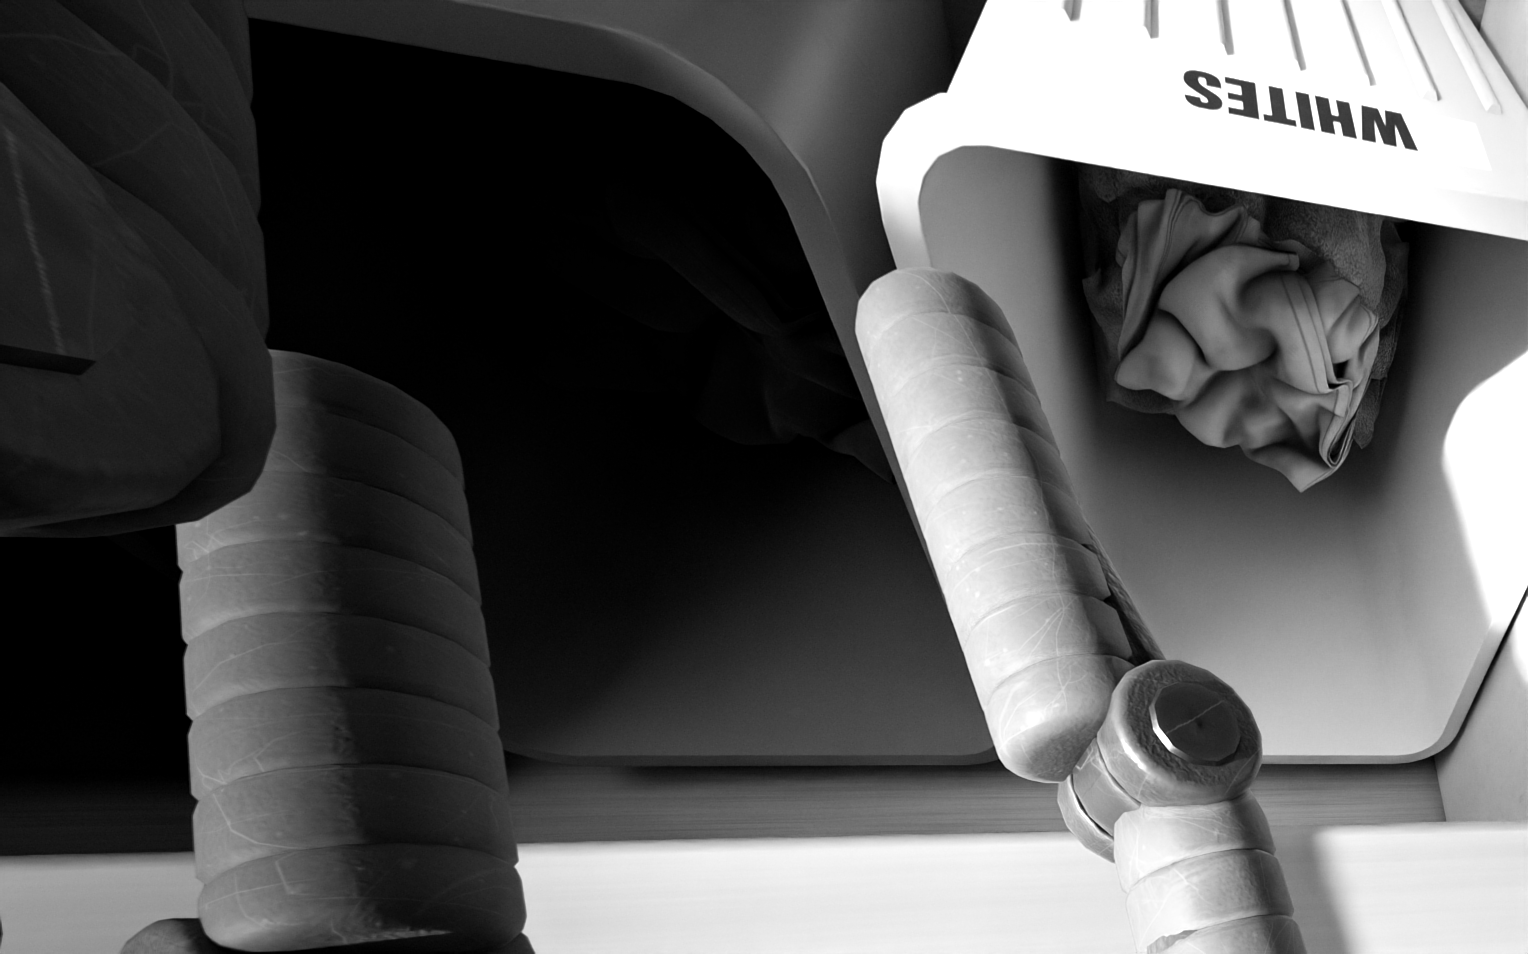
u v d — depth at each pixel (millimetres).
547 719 613
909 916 108
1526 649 615
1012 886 113
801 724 664
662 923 101
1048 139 322
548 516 627
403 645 56
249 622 52
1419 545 789
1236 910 62
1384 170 351
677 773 688
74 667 568
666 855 105
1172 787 62
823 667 691
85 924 89
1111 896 115
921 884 110
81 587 592
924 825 712
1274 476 918
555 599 634
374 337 496
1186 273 607
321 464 57
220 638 51
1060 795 70
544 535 624
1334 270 632
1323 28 468
